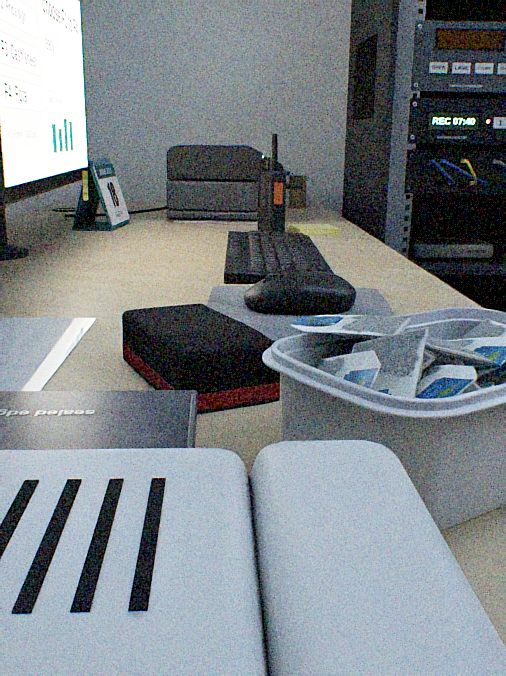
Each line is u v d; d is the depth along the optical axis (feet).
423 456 1.038
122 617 0.493
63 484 0.677
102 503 0.640
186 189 4.828
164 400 1.282
